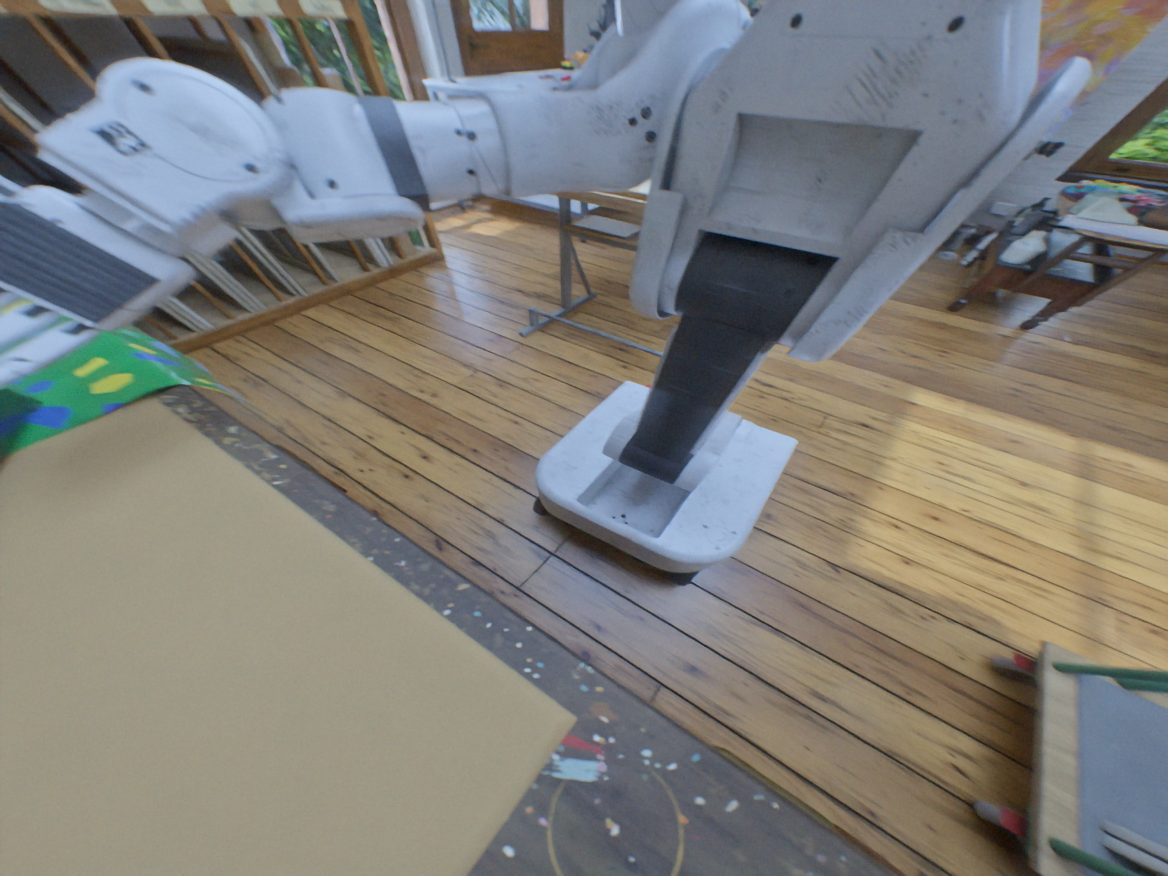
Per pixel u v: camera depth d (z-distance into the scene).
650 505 0.988
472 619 0.244
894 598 1.030
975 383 1.655
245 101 0.226
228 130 0.226
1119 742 0.705
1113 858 0.606
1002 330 1.947
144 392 0.373
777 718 0.848
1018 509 1.226
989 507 1.229
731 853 0.177
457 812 0.184
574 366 1.692
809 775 0.785
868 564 1.094
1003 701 0.876
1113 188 1.875
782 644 0.949
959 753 0.812
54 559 0.266
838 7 0.186
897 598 1.030
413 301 2.058
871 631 0.973
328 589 0.255
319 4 1.355
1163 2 1.662
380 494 1.228
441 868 0.172
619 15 0.286
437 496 1.226
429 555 0.273
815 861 0.176
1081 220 1.606
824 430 1.451
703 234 0.340
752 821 0.184
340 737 0.203
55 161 0.204
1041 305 2.131
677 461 0.641
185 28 1.631
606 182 0.326
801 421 1.481
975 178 0.221
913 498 1.248
